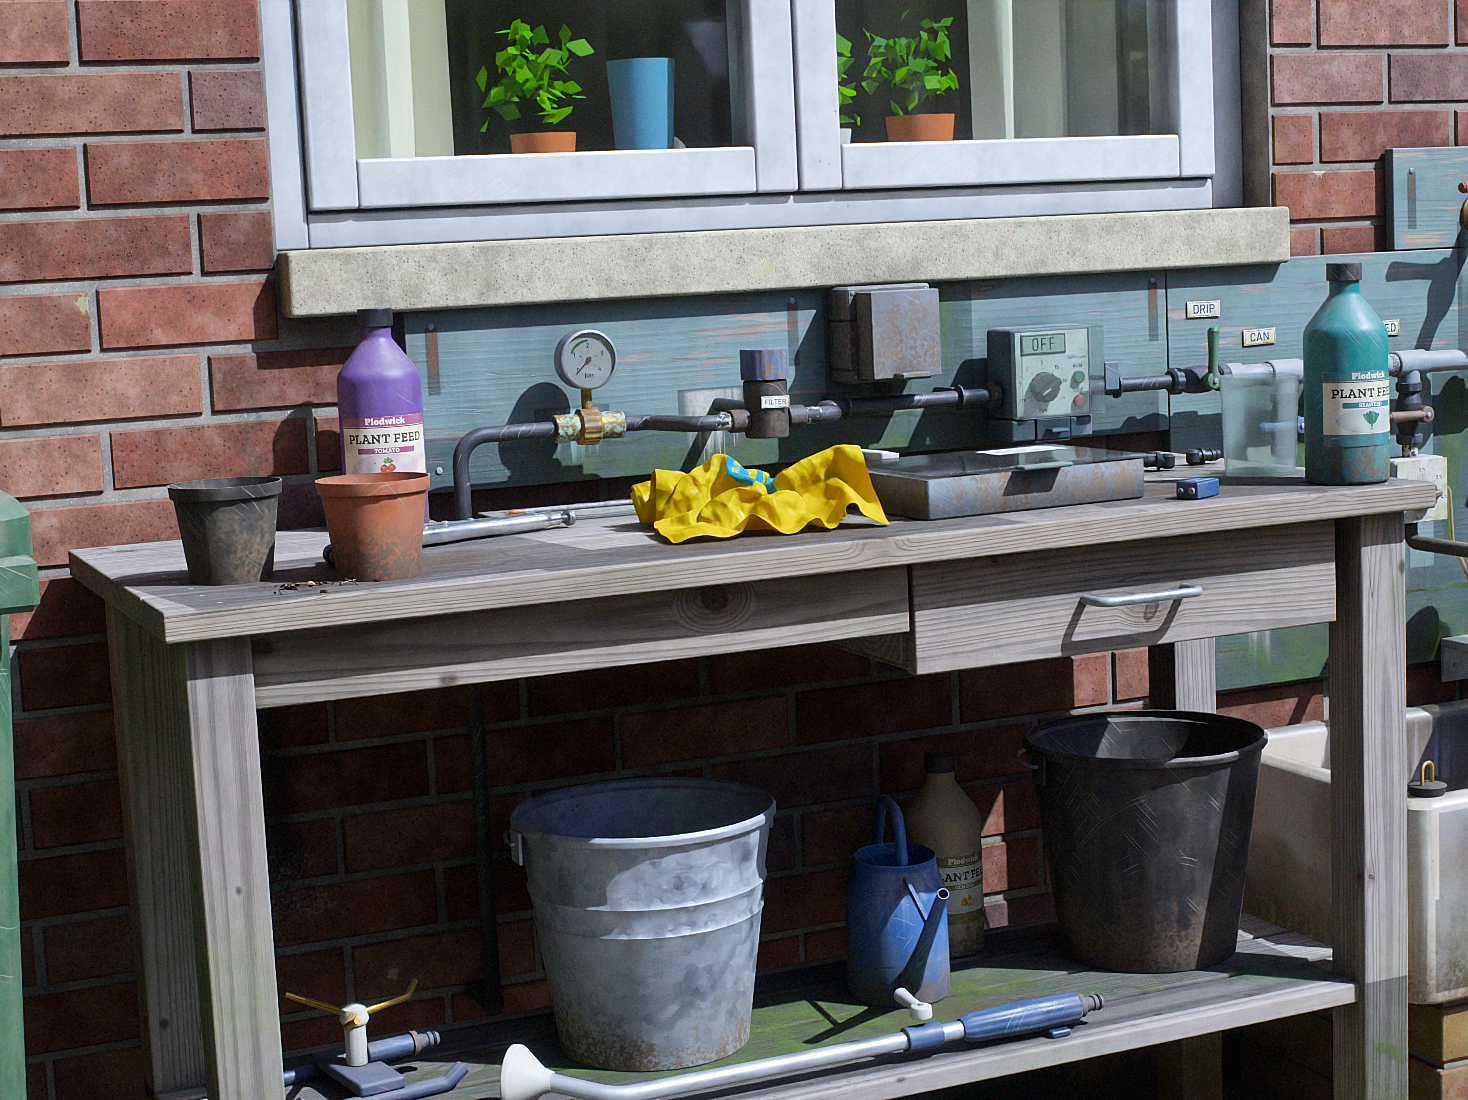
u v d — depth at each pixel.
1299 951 2.784
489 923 2.714
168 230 2.575
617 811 2.677
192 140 2.575
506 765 2.787
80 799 2.595
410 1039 2.486
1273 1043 3.095
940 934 2.662
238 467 2.631
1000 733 3.047
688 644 2.295
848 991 2.719
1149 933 2.715
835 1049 2.436
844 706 2.956
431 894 2.767
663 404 2.799
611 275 2.737
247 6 2.583
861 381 2.838
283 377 2.639
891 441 2.922
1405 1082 2.687
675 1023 2.472
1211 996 2.639
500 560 2.295
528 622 2.228
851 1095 2.414
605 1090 2.346
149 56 2.547
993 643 2.428
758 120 2.886
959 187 3.083
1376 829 2.634
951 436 2.955
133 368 2.573
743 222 2.904
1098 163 3.079
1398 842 2.648
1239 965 2.743
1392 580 2.609
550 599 2.195
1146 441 3.092
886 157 2.958
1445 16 3.216
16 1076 1.938
